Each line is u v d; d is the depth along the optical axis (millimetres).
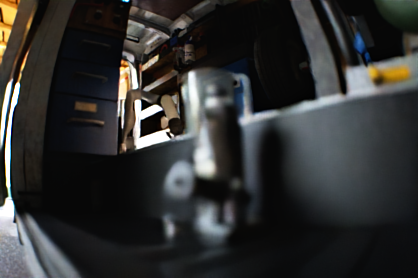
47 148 776
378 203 219
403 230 166
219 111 307
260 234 264
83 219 447
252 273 141
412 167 187
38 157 736
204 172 300
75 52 860
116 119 968
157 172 532
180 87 2713
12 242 1599
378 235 175
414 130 186
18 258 1214
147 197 557
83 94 881
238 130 305
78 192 691
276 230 299
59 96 815
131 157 620
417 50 265
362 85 263
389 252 123
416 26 272
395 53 805
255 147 356
